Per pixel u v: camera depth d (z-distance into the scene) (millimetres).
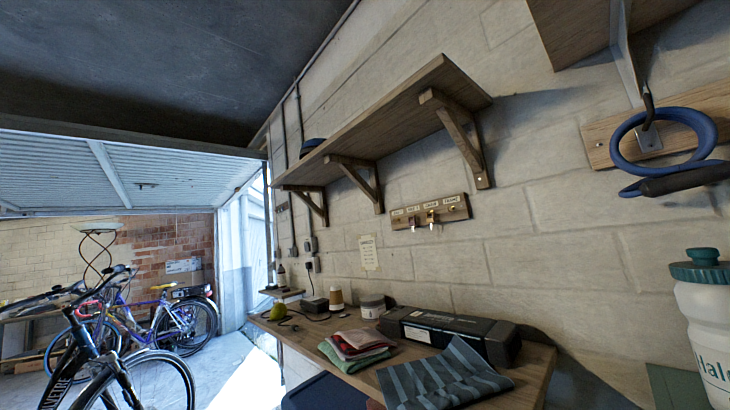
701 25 359
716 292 277
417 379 449
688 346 366
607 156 426
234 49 1194
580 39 408
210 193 3001
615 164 392
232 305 3592
